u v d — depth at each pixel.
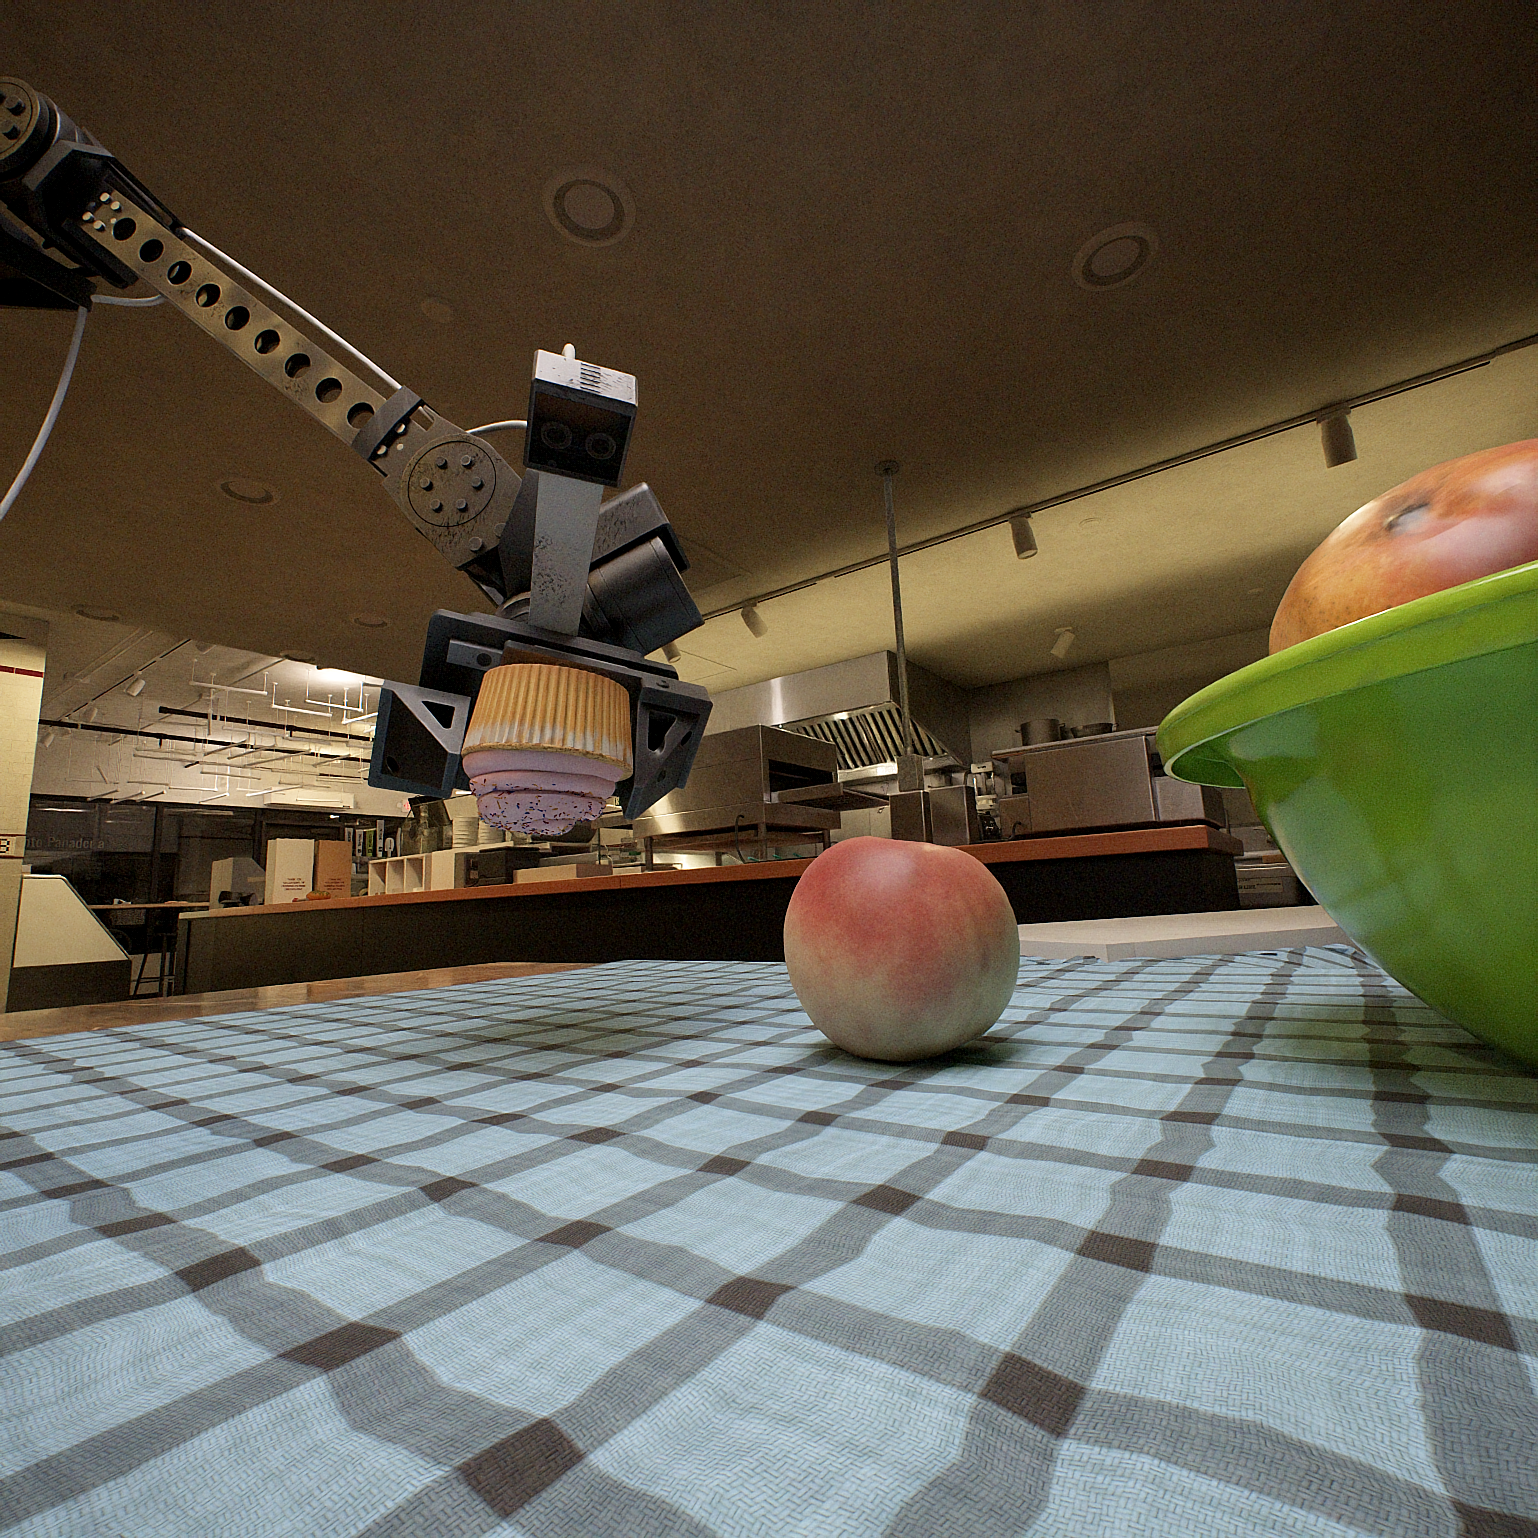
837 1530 0.067
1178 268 1.891
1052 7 1.318
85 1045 0.382
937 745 5.584
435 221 1.668
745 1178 0.153
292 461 2.507
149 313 1.879
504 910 2.467
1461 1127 0.164
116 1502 0.074
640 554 0.385
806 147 1.543
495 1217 0.140
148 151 1.489
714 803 2.148
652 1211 0.139
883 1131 0.180
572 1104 0.219
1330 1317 0.096
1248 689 0.187
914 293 1.931
